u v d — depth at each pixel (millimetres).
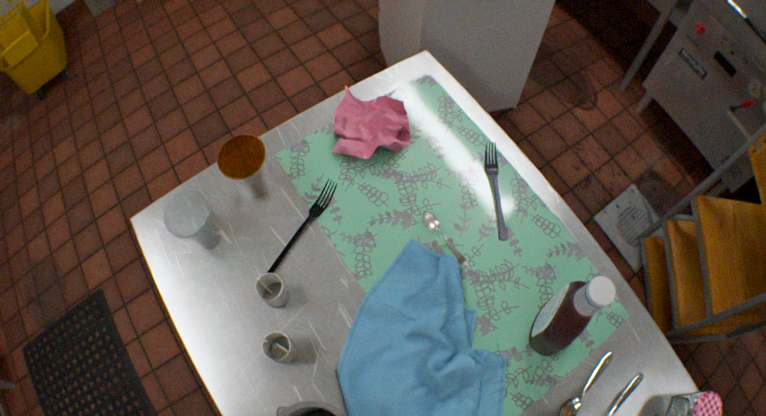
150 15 2322
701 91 1556
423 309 760
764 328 1607
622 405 700
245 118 1997
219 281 787
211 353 737
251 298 777
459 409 700
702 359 1572
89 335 1590
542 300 777
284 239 819
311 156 883
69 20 2336
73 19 2354
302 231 825
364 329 758
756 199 1876
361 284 788
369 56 2141
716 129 1581
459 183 863
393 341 750
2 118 2069
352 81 2076
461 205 846
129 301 1666
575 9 2336
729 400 1490
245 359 735
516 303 776
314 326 760
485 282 790
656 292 1627
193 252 807
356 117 889
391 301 776
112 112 2034
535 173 875
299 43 2177
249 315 765
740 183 1583
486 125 916
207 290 780
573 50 2196
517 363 735
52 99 2096
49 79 2010
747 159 1101
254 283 787
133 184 1870
